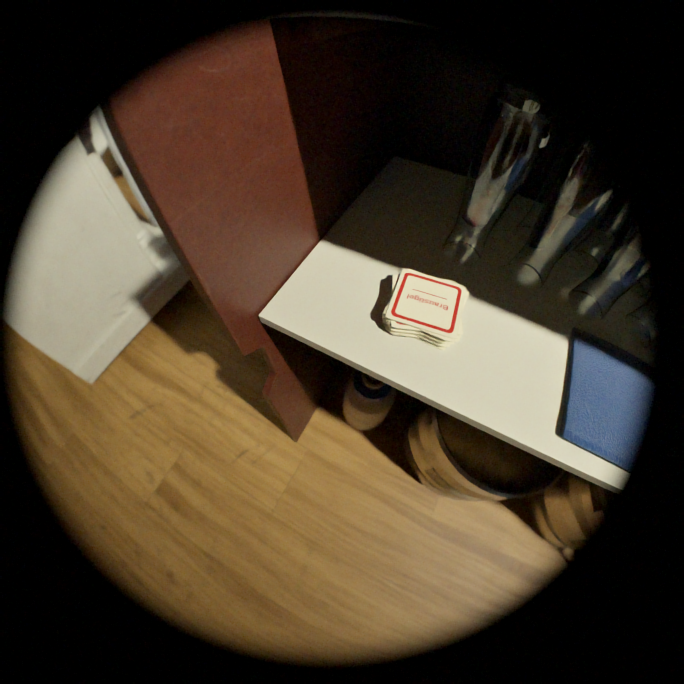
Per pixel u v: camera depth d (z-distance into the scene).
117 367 1.187
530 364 0.363
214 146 0.227
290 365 0.627
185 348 1.231
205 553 0.842
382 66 0.405
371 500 0.925
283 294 0.428
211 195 0.250
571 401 0.328
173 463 0.987
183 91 0.178
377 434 1.036
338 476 0.966
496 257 0.464
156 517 0.893
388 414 1.073
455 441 0.721
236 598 0.776
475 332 0.389
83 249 0.835
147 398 1.114
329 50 0.285
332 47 0.286
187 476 0.965
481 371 0.359
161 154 0.190
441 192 0.559
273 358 0.529
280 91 0.259
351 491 0.941
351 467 0.980
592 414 0.316
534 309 0.408
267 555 0.843
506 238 0.489
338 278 0.443
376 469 0.975
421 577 0.802
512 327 0.393
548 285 0.432
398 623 0.735
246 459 0.997
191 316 1.318
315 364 0.806
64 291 0.830
